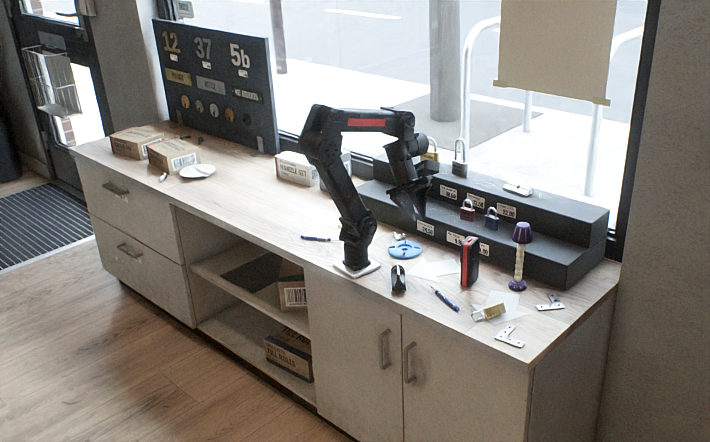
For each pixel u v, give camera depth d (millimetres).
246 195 2140
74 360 2463
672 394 1596
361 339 1729
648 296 1547
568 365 1503
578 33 1554
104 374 2382
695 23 1272
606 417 1760
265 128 2412
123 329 2627
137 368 2404
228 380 2323
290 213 2006
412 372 1628
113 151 2548
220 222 1996
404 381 1602
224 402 2223
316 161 1508
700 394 1544
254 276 2261
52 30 3341
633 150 1537
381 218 1918
